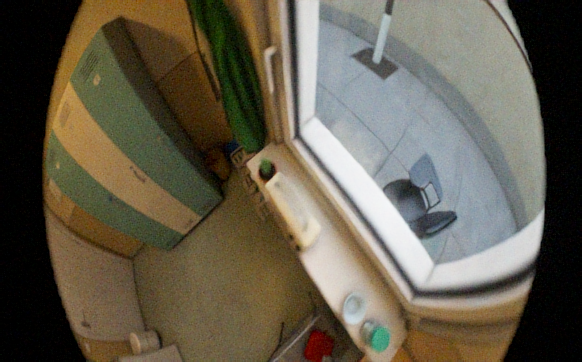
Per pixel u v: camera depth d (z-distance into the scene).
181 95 1.106
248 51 0.537
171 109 1.099
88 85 0.248
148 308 1.179
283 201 0.542
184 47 0.895
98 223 0.812
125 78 0.441
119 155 0.591
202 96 1.269
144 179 0.820
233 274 1.422
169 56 0.843
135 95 0.536
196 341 1.106
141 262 1.423
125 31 0.445
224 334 1.166
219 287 1.365
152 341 0.908
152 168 0.847
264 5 0.360
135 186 0.783
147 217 0.990
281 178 0.574
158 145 0.810
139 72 0.617
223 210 1.714
